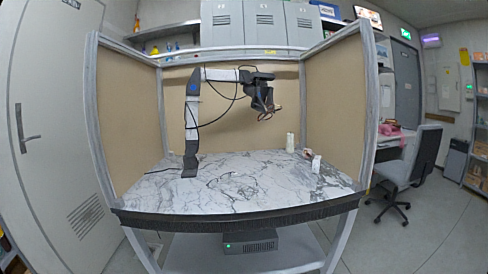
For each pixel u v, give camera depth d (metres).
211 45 0.985
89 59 0.314
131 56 0.570
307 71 0.893
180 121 0.962
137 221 0.397
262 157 0.896
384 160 1.524
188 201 0.497
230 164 0.817
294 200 0.478
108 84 0.451
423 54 1.551
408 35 1.453
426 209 0.904
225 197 0.522
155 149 0.847
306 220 0.435
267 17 0.967
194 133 0.719
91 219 0.717
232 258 0.742
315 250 0.735
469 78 0.674
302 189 0.537
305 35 1.009
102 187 0.395
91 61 0.321
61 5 0.327
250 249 0.764
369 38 0.370
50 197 0.422
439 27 0.952
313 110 0.879
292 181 0.603
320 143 0.825
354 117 0.537
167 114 0.947
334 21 1.171
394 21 1.448
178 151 0.998
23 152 0.274
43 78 0.389
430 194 1.072
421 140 0.692
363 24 0.359
